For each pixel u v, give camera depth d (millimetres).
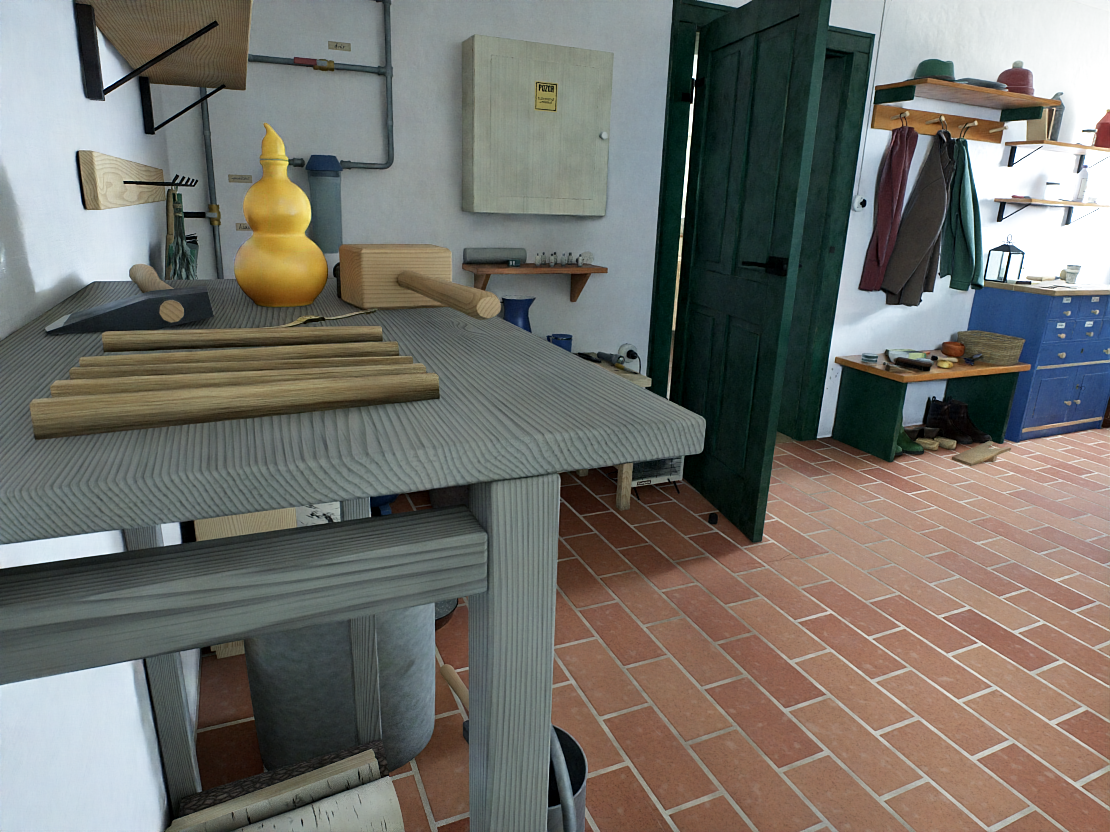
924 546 2626
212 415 395
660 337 3209
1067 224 4189
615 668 1875
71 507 305
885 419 3498
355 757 1166
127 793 892
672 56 2843
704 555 2504
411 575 384
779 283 2350
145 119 1675
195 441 364
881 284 3623
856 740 1643
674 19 2804
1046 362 3781
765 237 2435
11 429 371
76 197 929
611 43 2754
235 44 1260
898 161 3358
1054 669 1924
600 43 2736
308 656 1352
